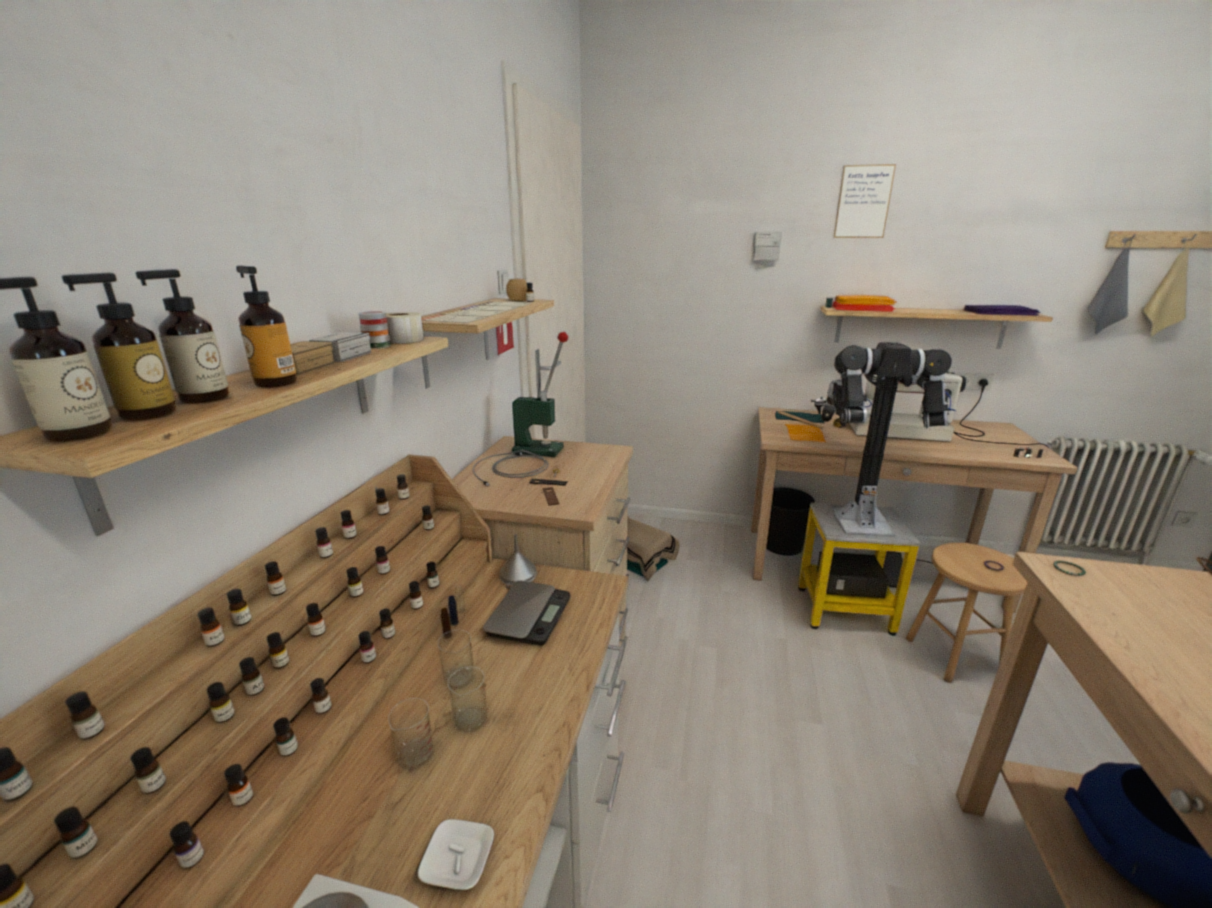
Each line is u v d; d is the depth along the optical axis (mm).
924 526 3080
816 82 2460
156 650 826
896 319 2734
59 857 651
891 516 2424
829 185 2592
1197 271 2404
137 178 767
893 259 2643
